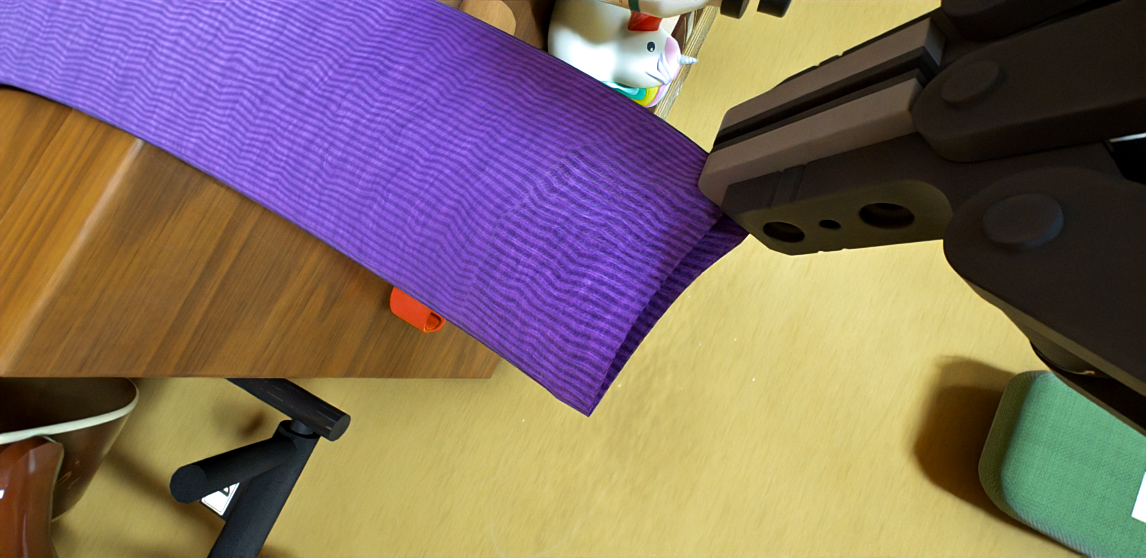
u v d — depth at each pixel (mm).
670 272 90
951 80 53
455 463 528
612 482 498
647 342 521
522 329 94
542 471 512
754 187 82
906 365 477
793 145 73
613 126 105
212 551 372
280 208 119
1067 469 379
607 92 108
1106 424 381
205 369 188
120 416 429
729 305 515
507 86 111
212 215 165
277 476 376
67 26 142
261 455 339
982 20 58
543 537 498
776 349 499
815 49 557
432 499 524
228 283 182
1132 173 54
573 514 498
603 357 87
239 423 578
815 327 497
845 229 74
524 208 97
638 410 508
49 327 136
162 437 591
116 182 137
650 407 507
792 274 511
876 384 478
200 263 168
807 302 503
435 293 105
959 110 53
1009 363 463
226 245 175
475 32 118
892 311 488
